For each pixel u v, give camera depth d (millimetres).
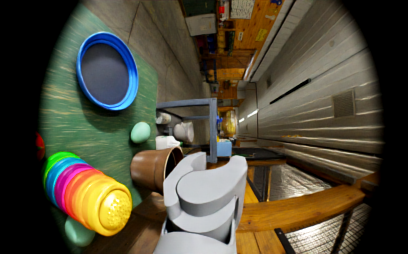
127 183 261
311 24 1584
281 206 591
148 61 975
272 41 2861
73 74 106
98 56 151
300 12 1651
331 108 1533
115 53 197
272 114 4560
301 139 2619
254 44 3248
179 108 2005
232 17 2284
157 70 1174
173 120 1355
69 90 103
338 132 1383
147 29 857
